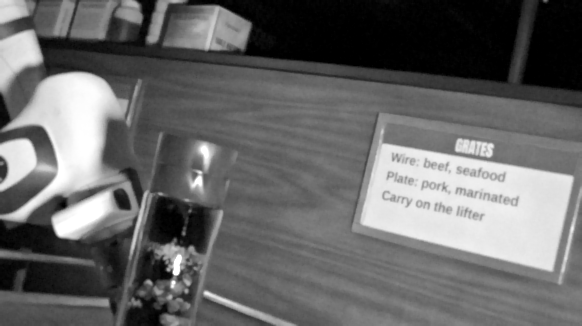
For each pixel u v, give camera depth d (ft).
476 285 3.156
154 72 4.695
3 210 2.295
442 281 3.255
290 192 3.859
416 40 24.371
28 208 2.319
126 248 2.229
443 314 3.218
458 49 24.123
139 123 4.682
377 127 3.576
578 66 21.817
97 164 2.280
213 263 4.075
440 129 3.372
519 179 3.116
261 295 3.835
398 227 3.419
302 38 25.230
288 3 22.588
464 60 24.209
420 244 3.314
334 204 3.682
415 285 3.330
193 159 1.779
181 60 4.579
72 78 2.358
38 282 5.004
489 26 17.197
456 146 3.326
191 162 1.778
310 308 3.640
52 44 5.453
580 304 2.868
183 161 1.778
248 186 4.037
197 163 1.780
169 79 4.596
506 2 17.811
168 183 1.783
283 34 24.357
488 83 3.299
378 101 3.651
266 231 3.901
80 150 2.284
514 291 3.048
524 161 3.118
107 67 5.003
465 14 16.366
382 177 3.524
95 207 2.088
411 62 25.418
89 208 2.089
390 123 3.545
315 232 3.715
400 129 3.519
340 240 3.618
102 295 4.573
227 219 4.079
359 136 3.676
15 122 2.368
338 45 27.049
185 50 4.545
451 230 3.257
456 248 3.208
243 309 3.233
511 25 19.966
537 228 3.024
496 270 3.116
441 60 24.805
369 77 3.692
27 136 2.276
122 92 4.813
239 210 4.040
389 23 23.102
